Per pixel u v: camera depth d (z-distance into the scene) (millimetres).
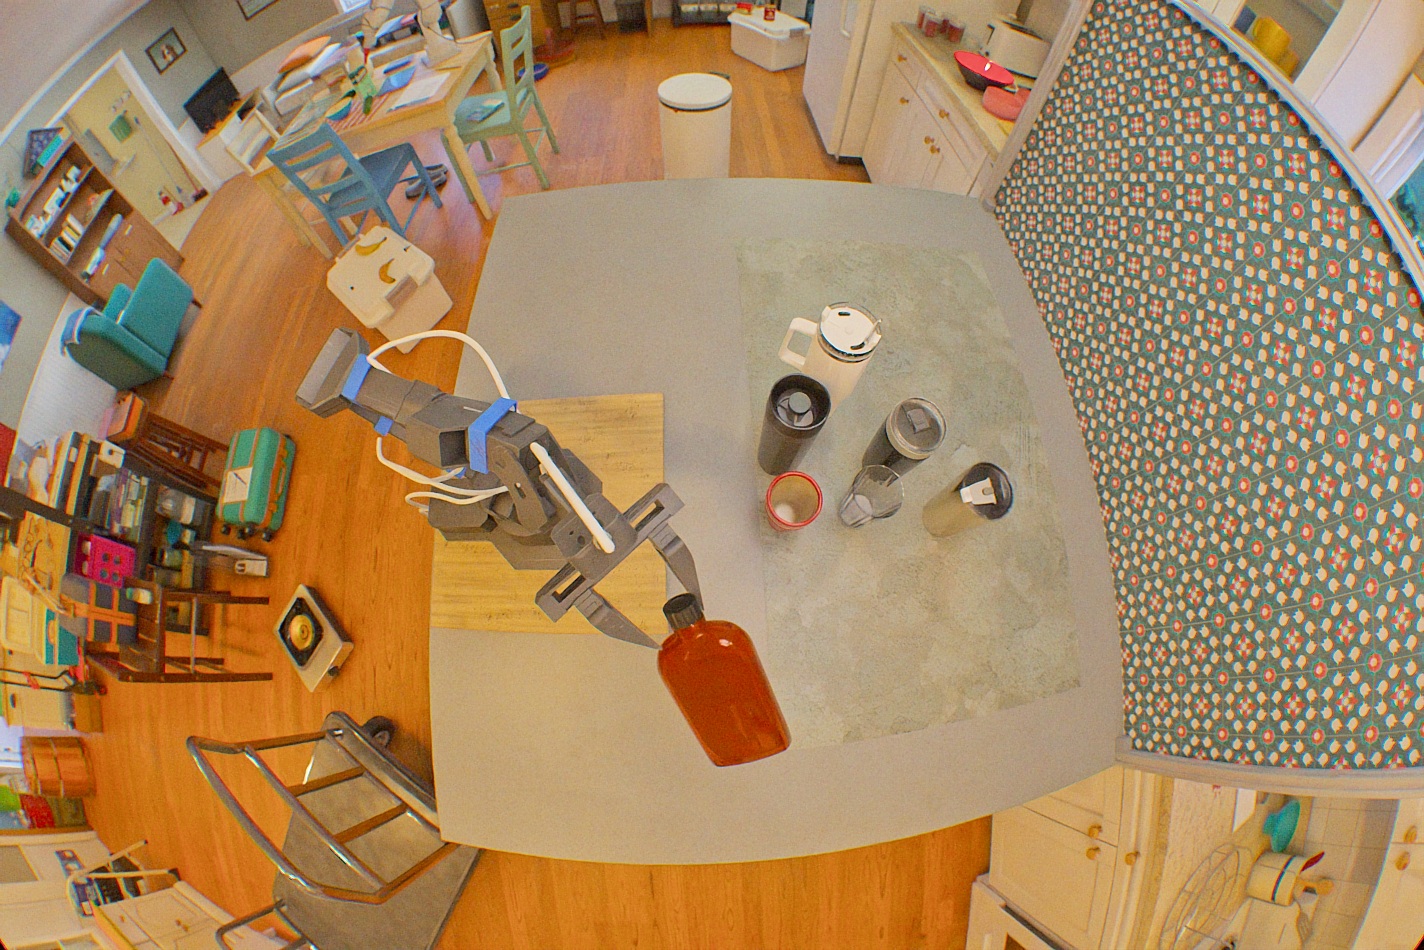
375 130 1460
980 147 1146
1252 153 288
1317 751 194
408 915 864
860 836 601
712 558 758
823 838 603
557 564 730
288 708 1315
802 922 1131
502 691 680
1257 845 376
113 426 980
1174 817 470
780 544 764
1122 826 615
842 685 687
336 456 1684
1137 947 376
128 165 1805
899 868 1193
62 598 538
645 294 930
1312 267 249
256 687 1327
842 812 618
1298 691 265
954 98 1159
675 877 1202
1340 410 241
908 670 693
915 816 609
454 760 634
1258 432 396
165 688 1242
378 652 1429
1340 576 233
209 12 1359
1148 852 508
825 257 966
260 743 742
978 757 638
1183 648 523
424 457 368
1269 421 373
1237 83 253
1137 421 670
